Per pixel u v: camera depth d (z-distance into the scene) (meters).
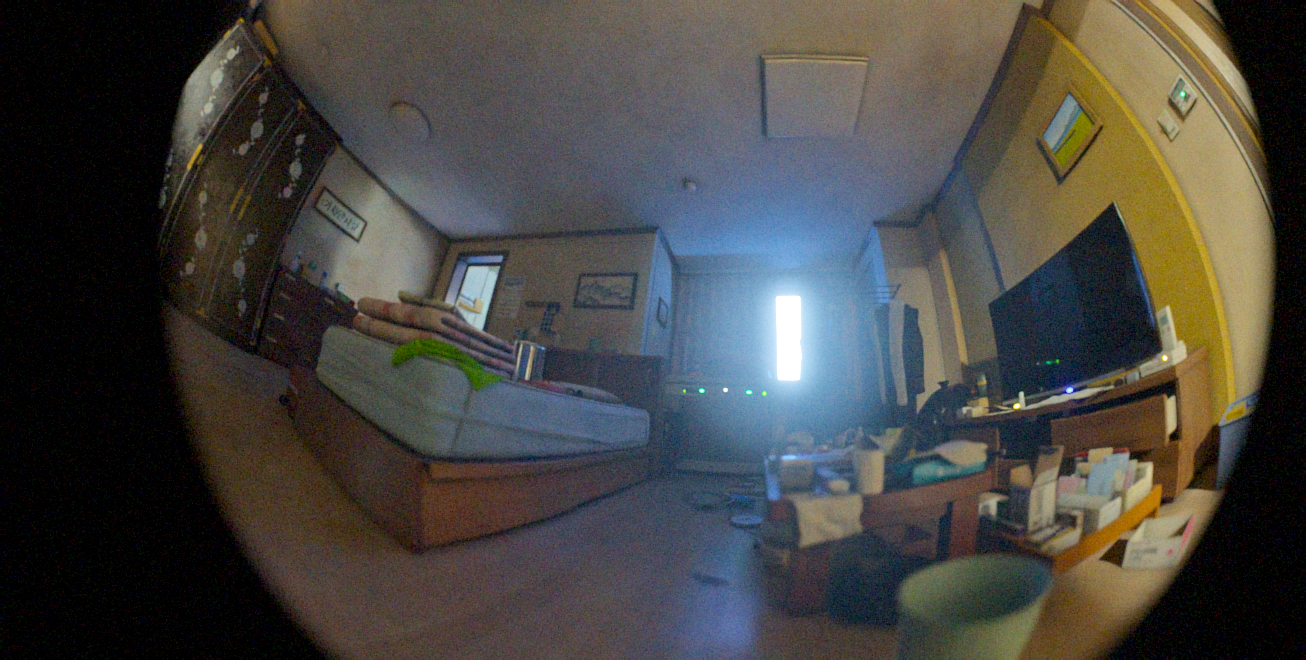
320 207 1.766
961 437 1.457
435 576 0.334
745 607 0.521
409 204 3.015
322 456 0.467
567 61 1.691
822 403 2.422
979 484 0.521
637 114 2.098
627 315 3.012
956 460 0.547
